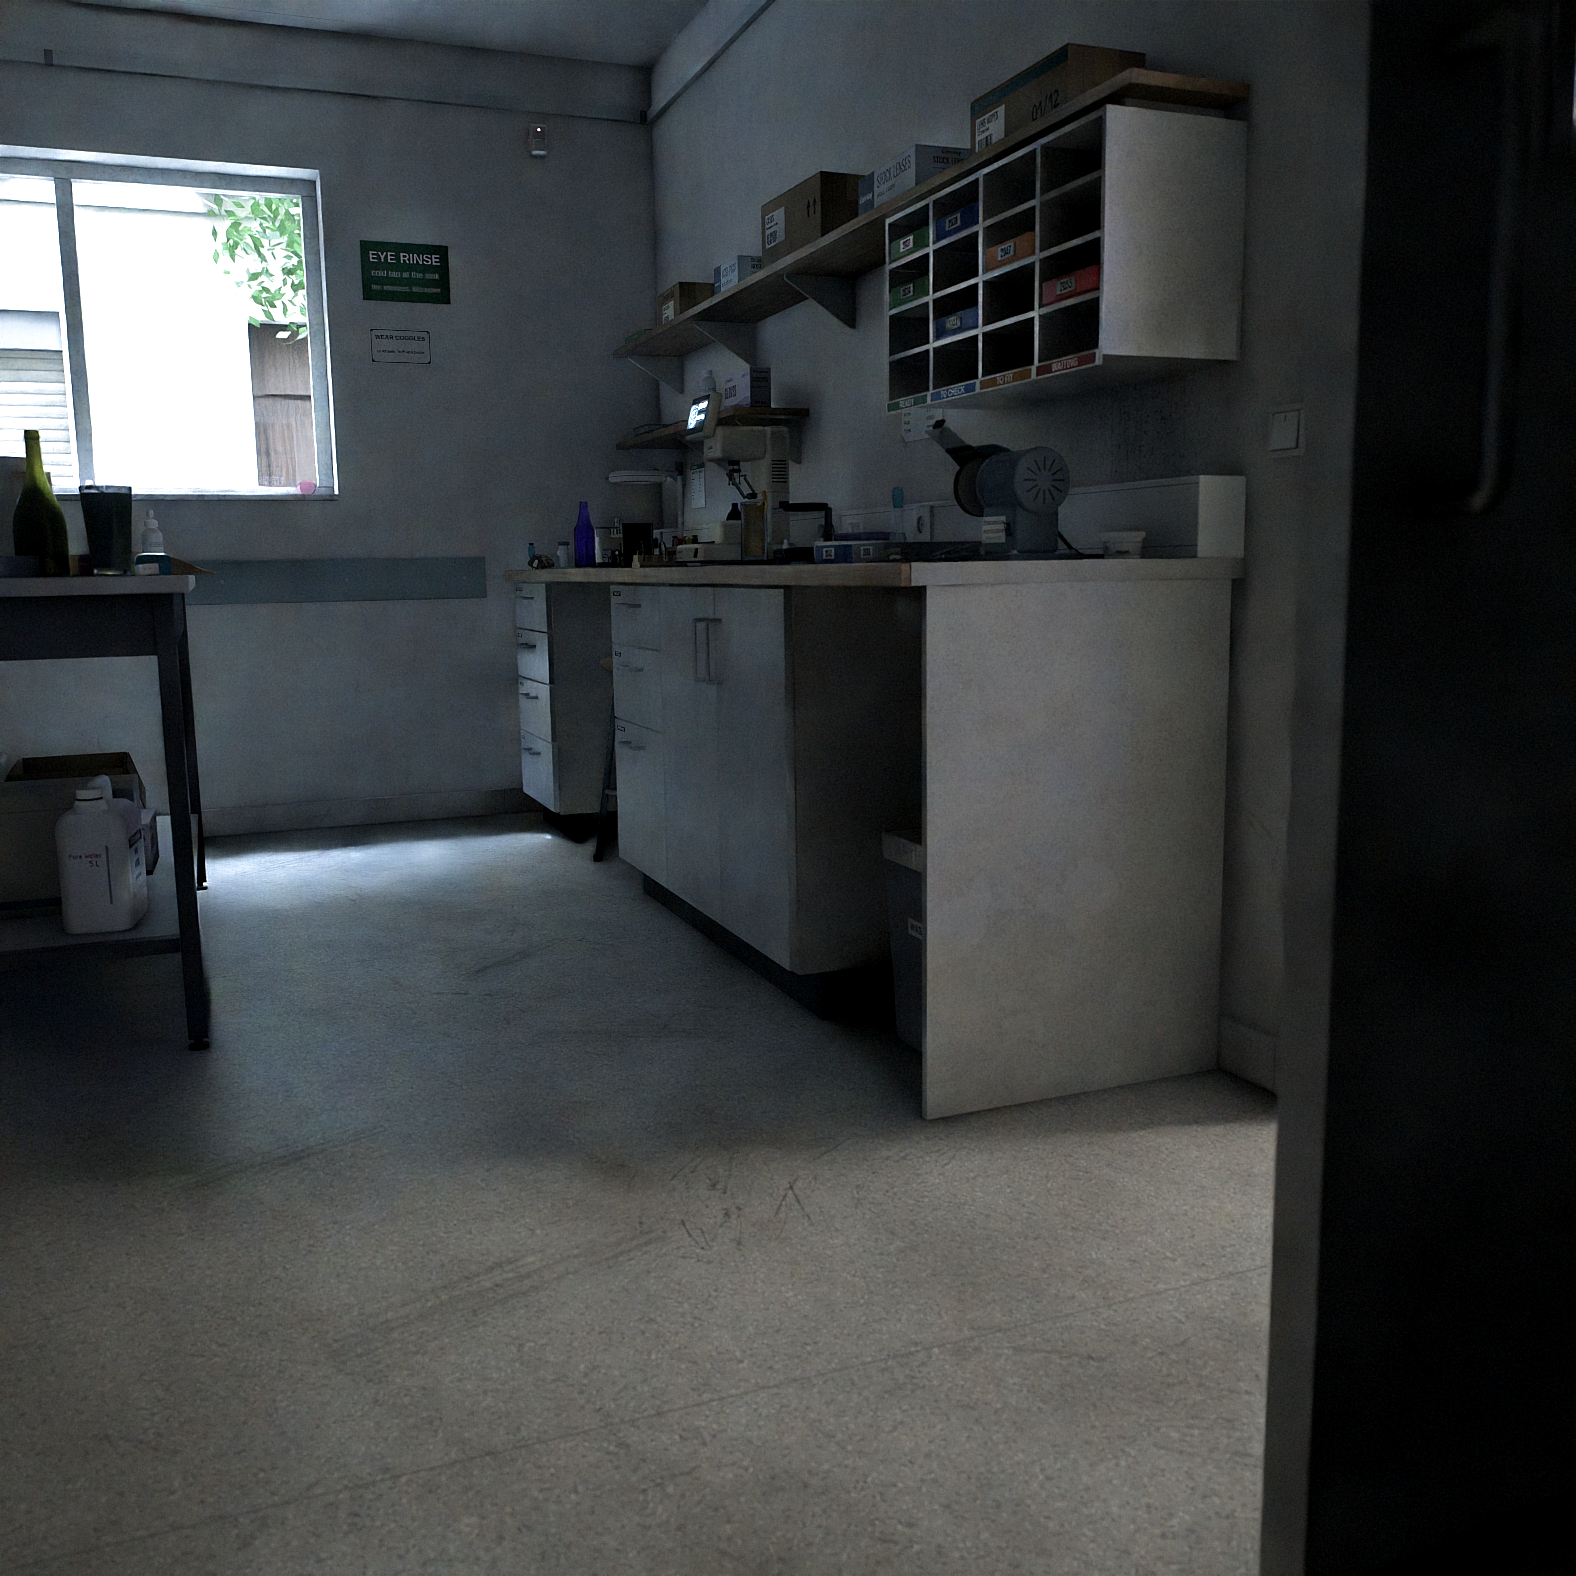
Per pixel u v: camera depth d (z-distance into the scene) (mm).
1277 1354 948
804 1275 1819
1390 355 836
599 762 4704
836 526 3664
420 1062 2633
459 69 4923
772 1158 2180
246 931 3621
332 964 3302
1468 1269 972
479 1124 2333
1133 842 2400
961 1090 2338
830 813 2781
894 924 2678
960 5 3126
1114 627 2329
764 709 2820
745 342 4372
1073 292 2331
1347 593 846
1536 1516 1039
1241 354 2371
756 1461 1441
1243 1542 1309
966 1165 2143
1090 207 2445
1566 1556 1061
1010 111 2616
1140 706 2368
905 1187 2071
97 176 4682
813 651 2722
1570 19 857
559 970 3223
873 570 2248
